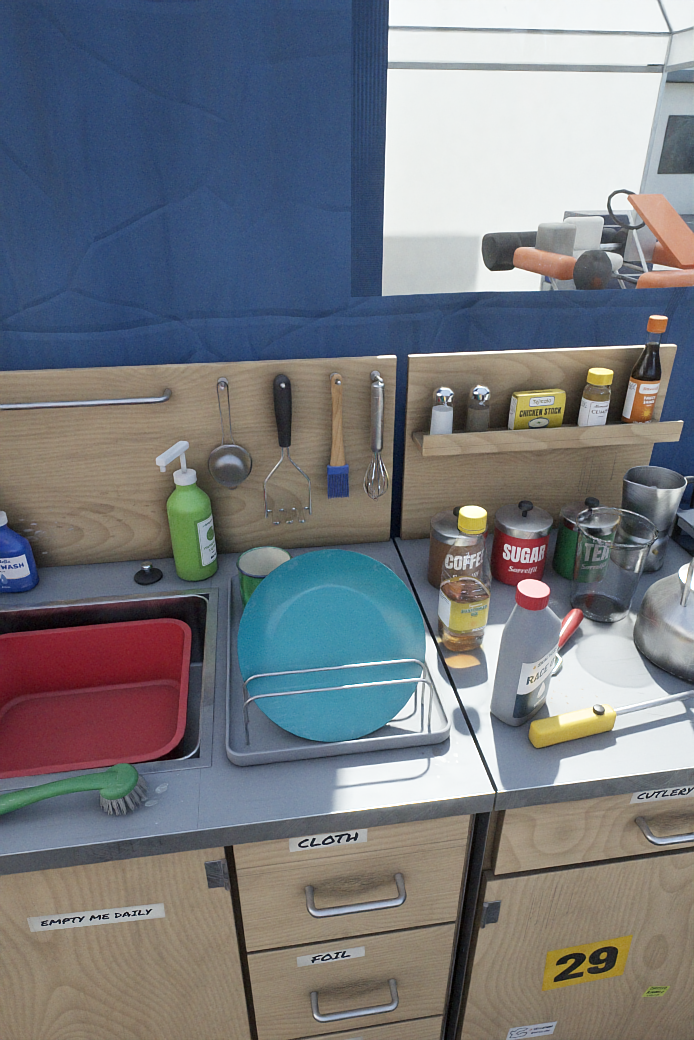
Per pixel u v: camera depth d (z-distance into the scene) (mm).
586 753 783
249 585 952
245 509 1137
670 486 1104
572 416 1141
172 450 988
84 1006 847
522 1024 1045
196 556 1073
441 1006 980
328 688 756
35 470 1050
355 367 1045
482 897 868
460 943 991
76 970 808
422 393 1082
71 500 1083
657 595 918
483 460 1158
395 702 801
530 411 1071
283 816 709
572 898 890
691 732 811
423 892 834
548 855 835
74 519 1100
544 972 975
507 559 1067
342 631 817
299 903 808
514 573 1072
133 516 1113
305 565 815
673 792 808
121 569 1130
